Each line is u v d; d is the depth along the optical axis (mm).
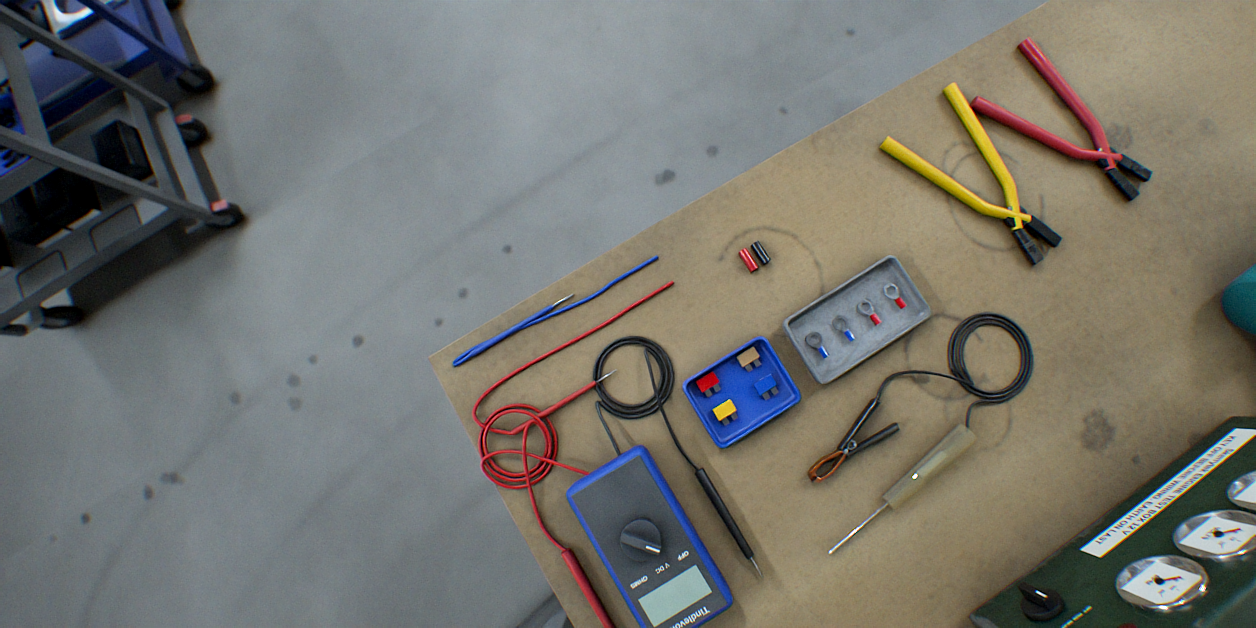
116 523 1322
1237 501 362
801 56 1509
